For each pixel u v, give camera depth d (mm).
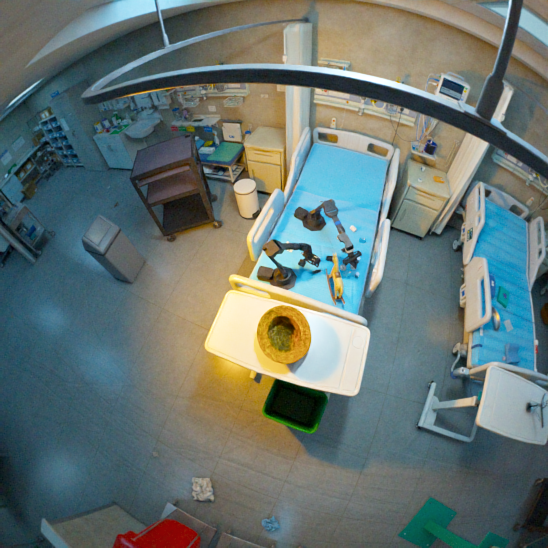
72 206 3503
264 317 1299
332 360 1254
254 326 1367
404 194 2309
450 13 695
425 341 2132
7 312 2438
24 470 1283
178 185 2387
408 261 2590
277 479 1618
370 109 2047
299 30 1334
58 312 2430
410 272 2519
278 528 1375
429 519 1232
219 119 2809
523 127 1288
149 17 980
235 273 2599
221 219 2996
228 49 1923
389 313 2302
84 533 728
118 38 1797
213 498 1503
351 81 204
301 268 1864
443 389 1880
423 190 2131
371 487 1518
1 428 1490
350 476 1592
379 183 2213
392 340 2166
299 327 1264
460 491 1322
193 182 2390
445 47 1160
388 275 2513
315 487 1566
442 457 1553
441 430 1609
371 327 2244
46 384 1948
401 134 2171
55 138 3712
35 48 239
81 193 3672
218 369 2112
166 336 2275
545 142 1208
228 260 2685
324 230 2038
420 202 2288
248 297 1459
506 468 1296
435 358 2038
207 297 2473
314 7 1305
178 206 2896
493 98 141
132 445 1727
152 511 1399
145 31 1735
